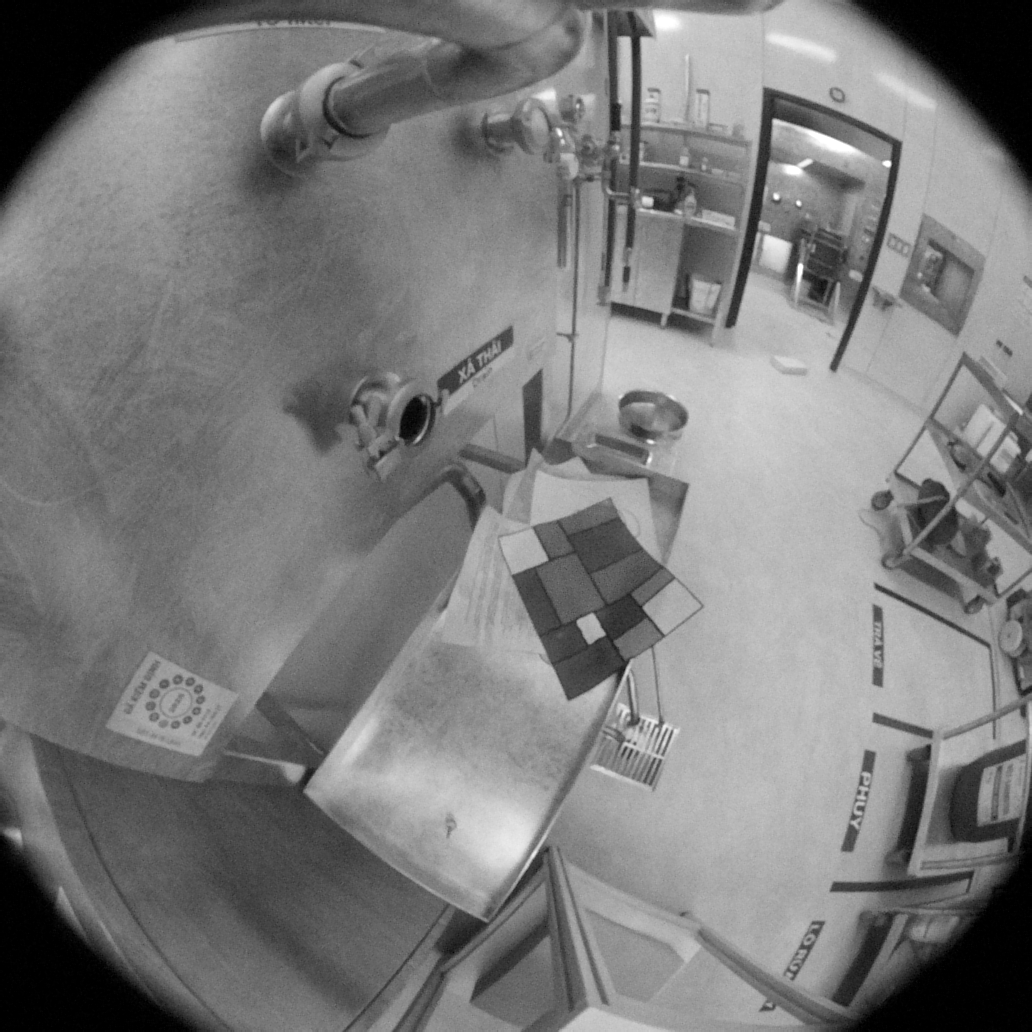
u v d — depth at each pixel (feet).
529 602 1.737
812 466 4.858
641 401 4.798
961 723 1.816
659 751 2.707
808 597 3.471
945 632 2.705
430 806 1.155
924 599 3.112
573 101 1.444
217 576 0.610
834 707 2.609
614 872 2.015
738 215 5.236
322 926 0.618
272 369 0.588
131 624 0.415
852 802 1.885
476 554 1.804
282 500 0.731
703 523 4.247
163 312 0.334
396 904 1.049
